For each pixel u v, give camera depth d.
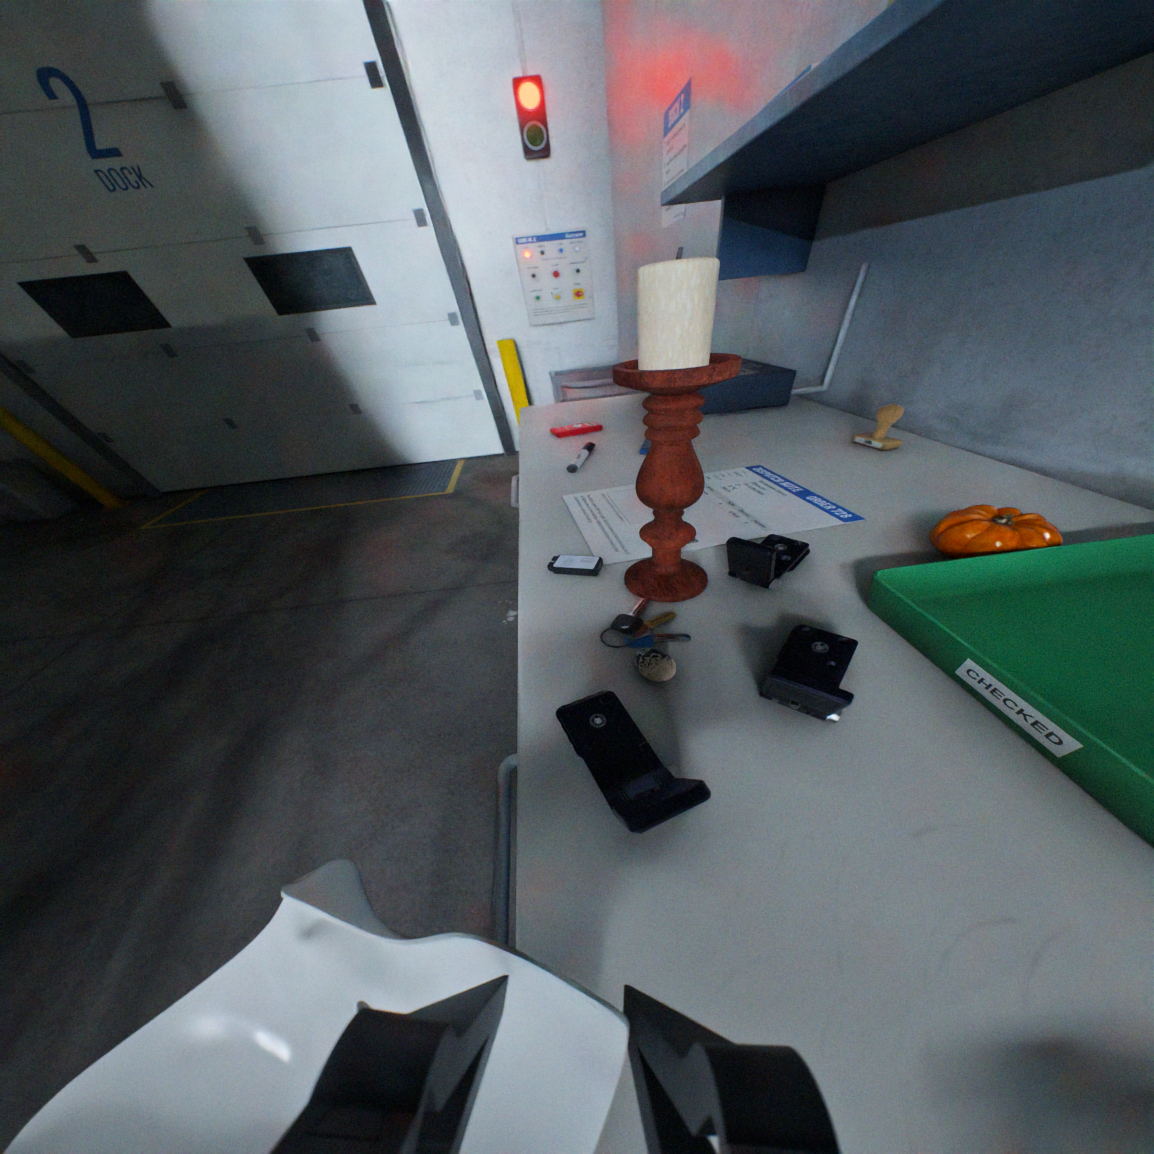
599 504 0.531
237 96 1.825
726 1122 0.069
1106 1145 0.122
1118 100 0.405
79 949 0.819
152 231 2.127
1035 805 0.198
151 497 3.259
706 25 1.056
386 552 2.111
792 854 0.191
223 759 1.159
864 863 0.185
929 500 0.462
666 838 0.201
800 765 0.225
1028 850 0.184
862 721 0.244
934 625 0.256
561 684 0.289
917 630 0.273
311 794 1.047
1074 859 0.180
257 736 1.215
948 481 0.497
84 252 2.159
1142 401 0.432
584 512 0.515
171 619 1.777
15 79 1.734
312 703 1.302
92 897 0.895
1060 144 0.452
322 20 1.699
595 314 2.697
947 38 0.315
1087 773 0.194
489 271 2.467
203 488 3.283
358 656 1.467
